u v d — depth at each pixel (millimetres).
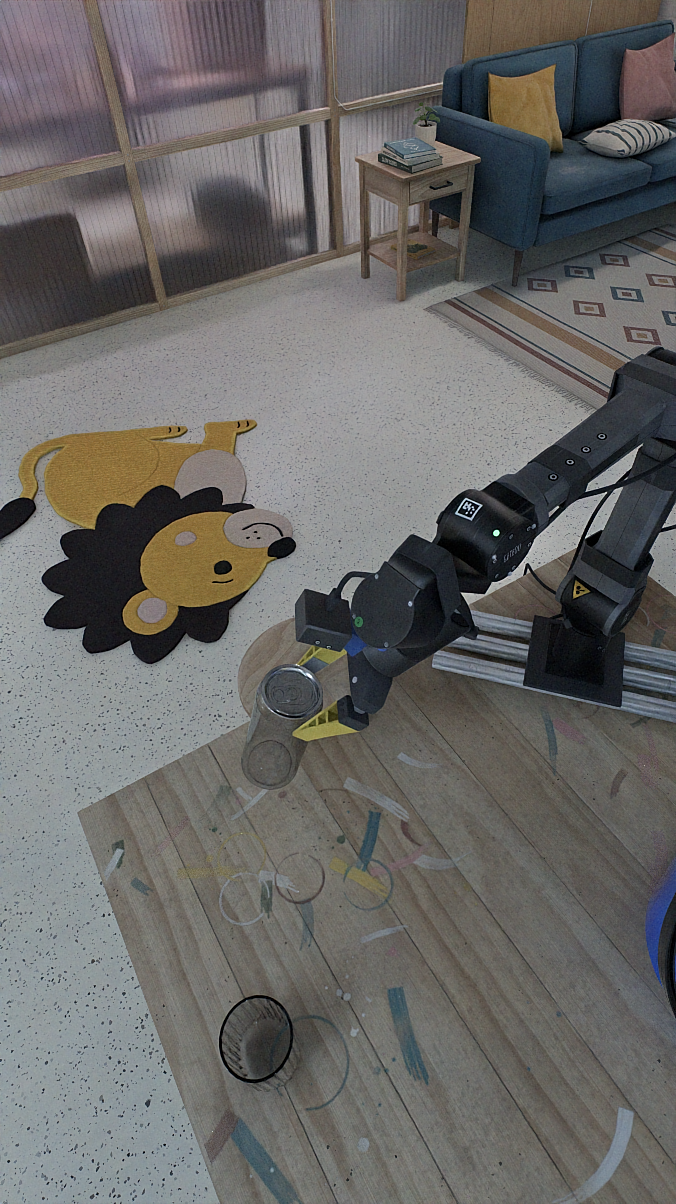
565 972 702
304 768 870
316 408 2784
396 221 4099
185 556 2215
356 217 4171
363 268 3543
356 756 878
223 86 3079
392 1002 691
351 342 3136
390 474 2474
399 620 490
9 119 2754
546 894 754
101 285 3369
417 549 496
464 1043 665
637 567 779
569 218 3266
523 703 920
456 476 2449
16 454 2663
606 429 566
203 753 891
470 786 844
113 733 1796
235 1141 622
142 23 5981
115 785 1696
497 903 750
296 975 712
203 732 1786
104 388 2964
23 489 2491
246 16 3113
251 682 1328
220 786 859
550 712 909
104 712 1842
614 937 722
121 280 3404
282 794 848
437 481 2435
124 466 2556
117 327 3341
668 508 735
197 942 738
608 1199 585
